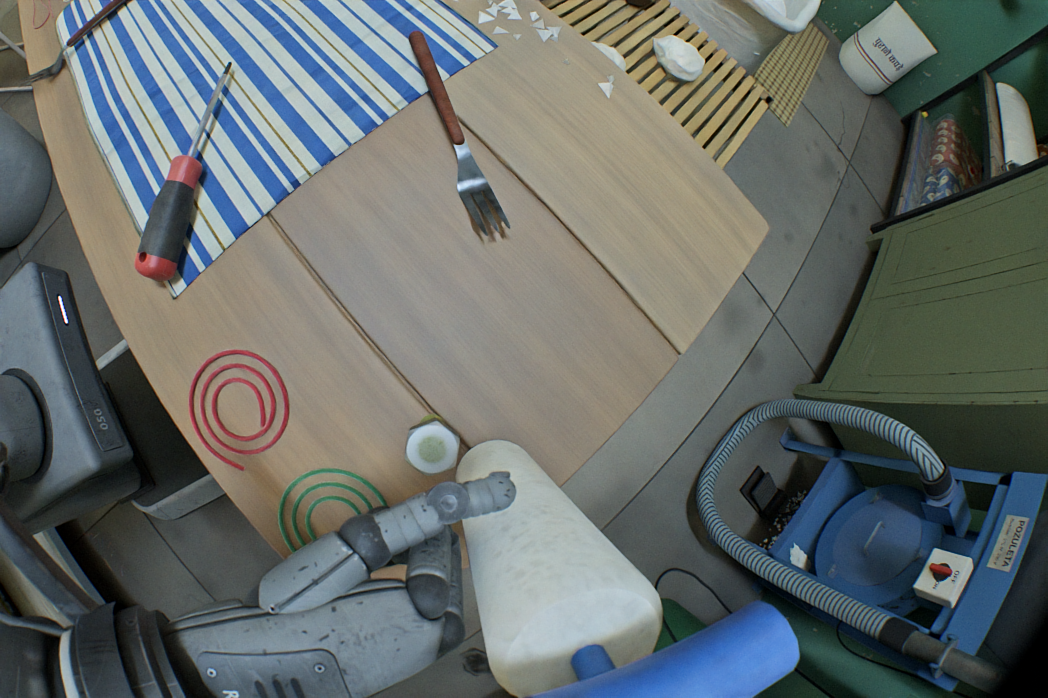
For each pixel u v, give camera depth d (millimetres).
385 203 299
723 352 990
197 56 325
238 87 318
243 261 285
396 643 79
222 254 286
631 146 318
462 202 301
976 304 479
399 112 317
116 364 696
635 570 86
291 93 317
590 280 290
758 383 970
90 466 311
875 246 1055
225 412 259
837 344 1001
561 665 70
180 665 62
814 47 1315
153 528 821
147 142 304
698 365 981
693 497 893
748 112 756
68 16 348
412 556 109
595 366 276
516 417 266
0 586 528
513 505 137
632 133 321
